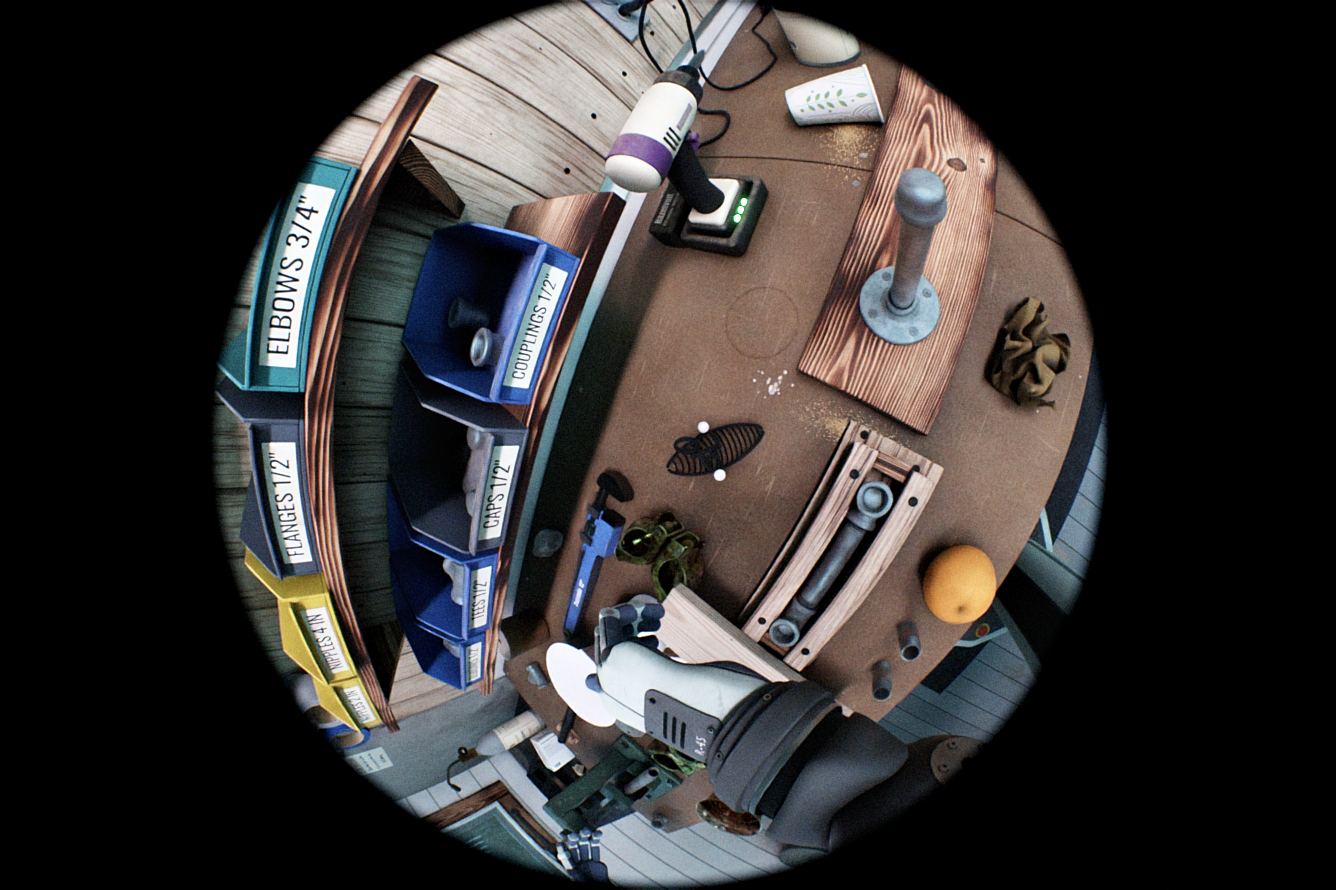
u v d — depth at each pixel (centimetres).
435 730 55.4
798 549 26.5
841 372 27.1
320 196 7.0
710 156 35.8
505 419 24.0
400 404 27.9
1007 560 18.5
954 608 17.3
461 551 23.7
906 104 18.3
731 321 35.3
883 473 25.2
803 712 8.5
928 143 18.4
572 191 32.6
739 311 34.7
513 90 19.9
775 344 32.5
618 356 44.7
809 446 30.7
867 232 24.5
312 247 8.0
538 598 57.0
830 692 9.9
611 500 45.5
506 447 23.0
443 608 29.5
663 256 40.4
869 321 24.9
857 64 21.1
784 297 31.7
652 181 21.9
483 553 26.8
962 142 15.9
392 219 19.9
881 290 24.0
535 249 20.9
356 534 29.2
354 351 22.9
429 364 22.3
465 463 30.7
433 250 24.0
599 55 22.3
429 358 23.7
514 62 17.5
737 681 11.3
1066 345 13.5
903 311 22.1
